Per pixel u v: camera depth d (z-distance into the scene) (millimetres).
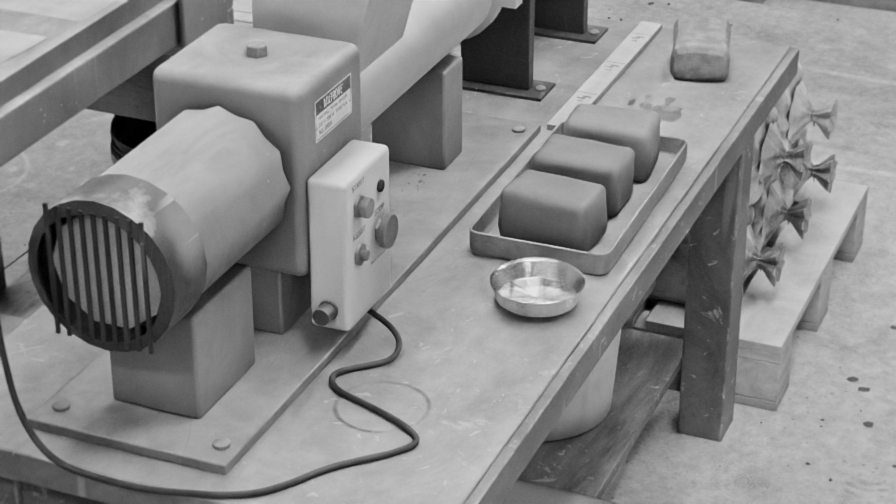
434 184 2471
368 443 1984
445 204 2423
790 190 3513
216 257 1916
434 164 2505
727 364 3057
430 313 2213
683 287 3229
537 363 2118
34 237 1873
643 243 2359
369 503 1893
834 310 3483
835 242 3451
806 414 3189
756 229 3345
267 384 2059
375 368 2110
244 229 1956
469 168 2512
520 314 2191
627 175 2409
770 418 3178
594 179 2384
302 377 2071
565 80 2790
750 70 2820
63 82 2226
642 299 2399
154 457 1959
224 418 2002
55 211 1846
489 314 2210
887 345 3378
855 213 3565
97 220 1855
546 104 2717
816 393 3244
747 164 2936
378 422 2017
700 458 3078
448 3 2407
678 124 2658
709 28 2829
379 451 1971
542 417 2042
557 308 2185
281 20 2170
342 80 2081
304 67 2050
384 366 2113
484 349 2144
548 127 2640
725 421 3119
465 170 2507
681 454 3088
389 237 2120
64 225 1873
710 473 3043
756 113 2712
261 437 1993
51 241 1867
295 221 2060
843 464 3064
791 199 3514
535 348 2146
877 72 4418
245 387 2054
